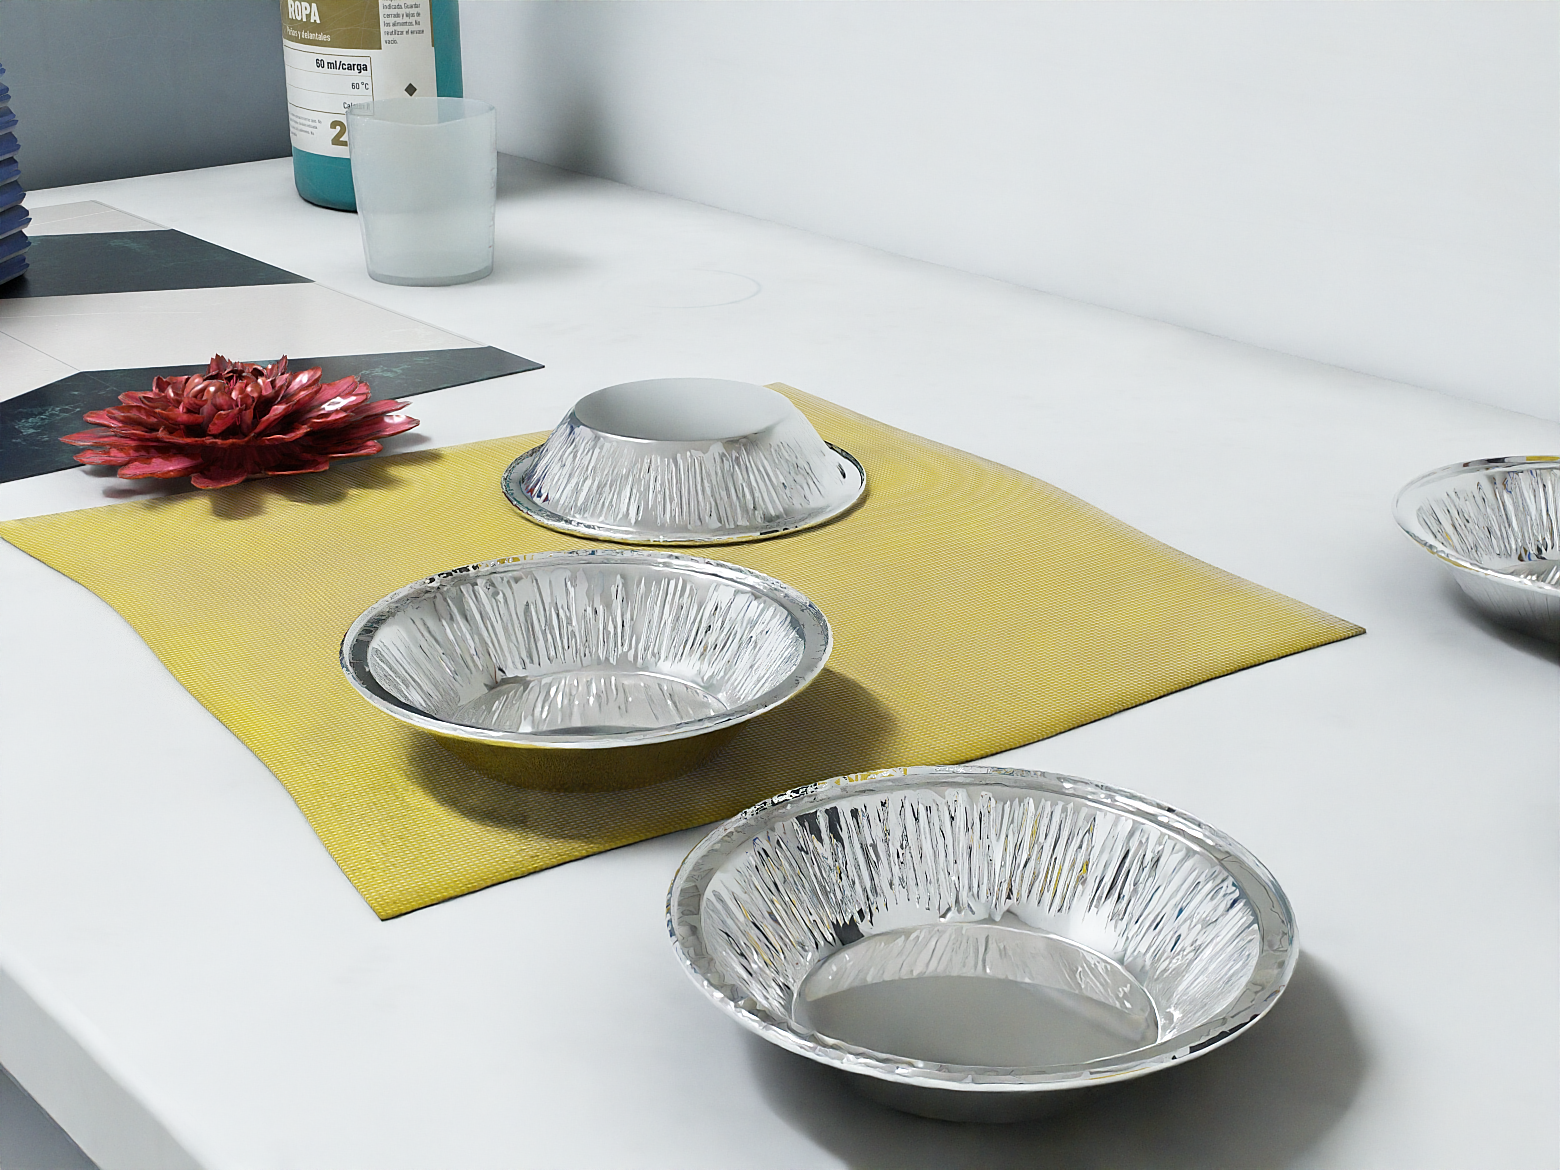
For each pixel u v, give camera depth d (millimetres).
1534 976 473
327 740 575
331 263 1068
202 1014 458
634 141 1241
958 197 1058
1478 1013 460
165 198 1205
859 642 637
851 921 484
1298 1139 419
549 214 1171
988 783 500
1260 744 578
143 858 520
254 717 588
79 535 716
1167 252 969
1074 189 1001
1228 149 931
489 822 533
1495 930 491
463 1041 449
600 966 476
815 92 1117
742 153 1172
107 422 795
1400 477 777
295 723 585
